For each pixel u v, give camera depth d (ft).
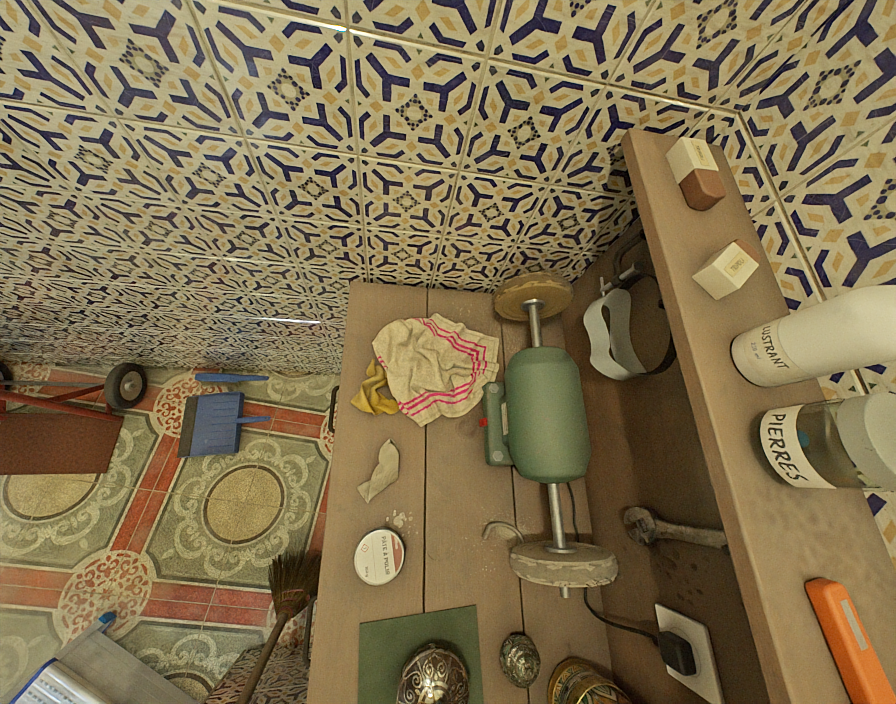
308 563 3.823
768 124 1.313
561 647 1.951
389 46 1.184
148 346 3.856
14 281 2.545
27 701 2.852
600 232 2.139
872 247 1.008
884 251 0.983
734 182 1.424
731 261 1.117
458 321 2.564
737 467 0.947
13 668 3.367
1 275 2.469
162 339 3.664
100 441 4.140
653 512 1.678
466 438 2.266
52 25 1.112
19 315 3.074
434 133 1.491
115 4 1.064
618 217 2.006
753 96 1.366
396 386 2.179
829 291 1.103
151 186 1.736
